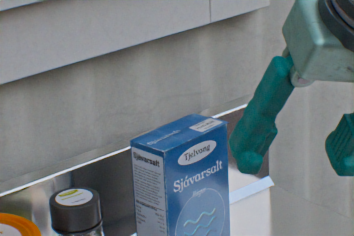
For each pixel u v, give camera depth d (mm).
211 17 1043
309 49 629
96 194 870
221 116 1044
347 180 1299
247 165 708
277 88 665
